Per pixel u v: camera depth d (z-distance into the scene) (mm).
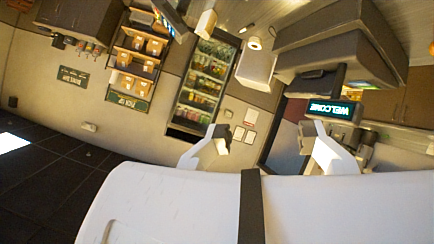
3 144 1370
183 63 2830
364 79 364
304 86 498
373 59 308
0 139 1407
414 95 860
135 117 2806
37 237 777
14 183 1046
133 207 70
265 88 2039
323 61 391
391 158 1216
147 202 71
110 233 63
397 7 234
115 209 72
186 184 73
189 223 58
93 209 74
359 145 1508
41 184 1250
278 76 833
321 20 381
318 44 417
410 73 905
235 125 3251
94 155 2372
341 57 329
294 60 523
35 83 2220
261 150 3426
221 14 661
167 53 2697
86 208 1315
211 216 58
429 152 785
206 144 103
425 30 230
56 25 1745
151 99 2778
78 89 2472
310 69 475
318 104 390
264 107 3329
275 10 500
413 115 850
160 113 2896
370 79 346
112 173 94
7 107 2113
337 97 344
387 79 340
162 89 2831
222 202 61
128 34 2296
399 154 1143
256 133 3376
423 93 791
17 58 2027
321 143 76
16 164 1260
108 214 70
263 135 3438
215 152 112
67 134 2543
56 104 2402
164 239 55
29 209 930
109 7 1934
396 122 982
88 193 1527
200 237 52
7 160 1221
